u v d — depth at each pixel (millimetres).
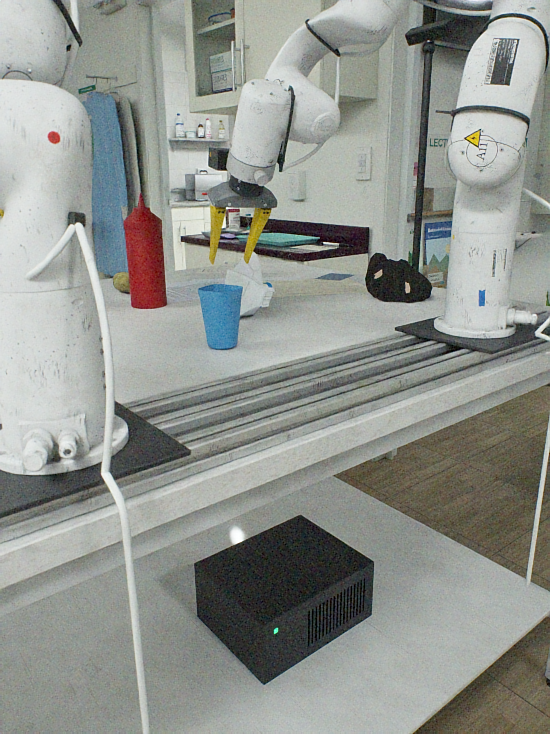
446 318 960
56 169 458
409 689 1153
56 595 1419
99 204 3778
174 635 1293
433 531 1655
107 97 3429
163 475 563
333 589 1232
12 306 482
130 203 3677
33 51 490
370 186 2265
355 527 1677
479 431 2831
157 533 572
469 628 1305
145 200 3687
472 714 1363
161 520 558
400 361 845
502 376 890
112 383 463
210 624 1299
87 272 509
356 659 1225
